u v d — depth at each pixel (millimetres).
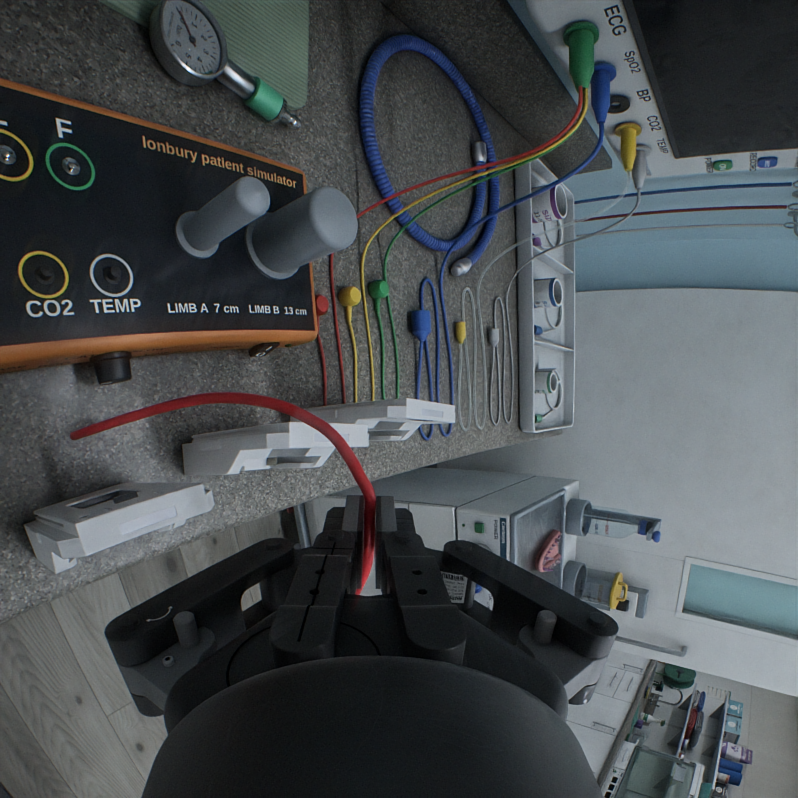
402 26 277
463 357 538
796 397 932
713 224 751
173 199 179
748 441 1050
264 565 113
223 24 173
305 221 203
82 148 133
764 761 3579
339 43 241
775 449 1019
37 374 183
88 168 139
